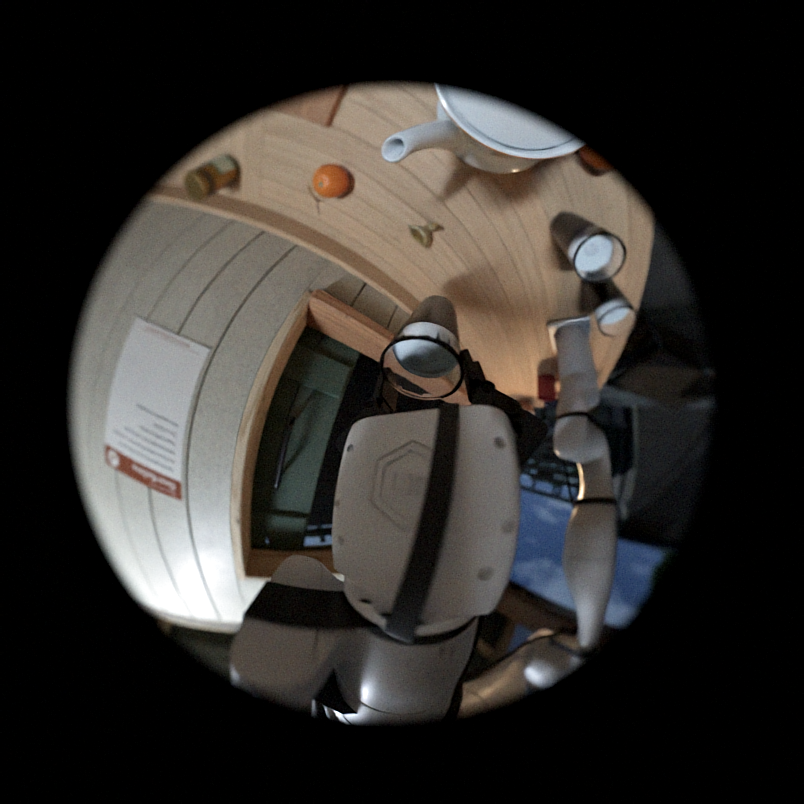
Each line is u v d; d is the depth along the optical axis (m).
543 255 0.117
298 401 0.319
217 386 0.148
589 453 0.134
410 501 0.055
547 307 0.205
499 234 0.128
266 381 0.196
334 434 1.017
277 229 0.140
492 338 0.399
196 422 0.125
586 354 0.162
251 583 0.124
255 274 0.155
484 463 0.052
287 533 0.272
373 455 0.076
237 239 0.108
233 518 0.144
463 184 0.072
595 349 0.194
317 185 0.073
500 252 0.158
